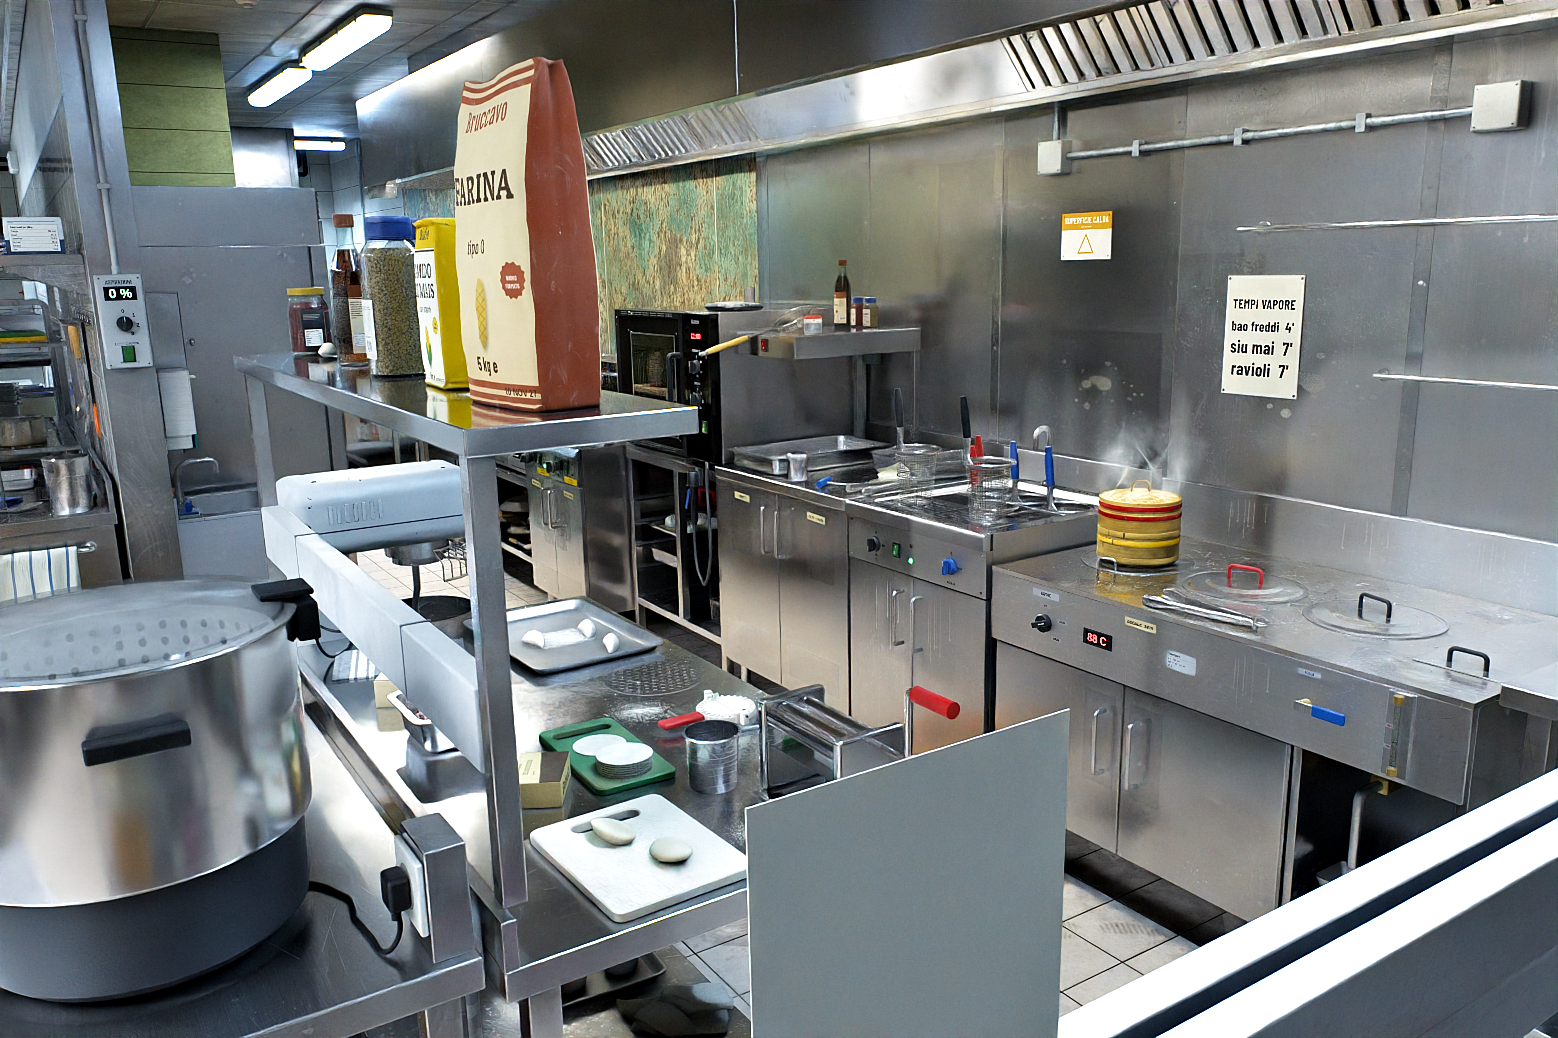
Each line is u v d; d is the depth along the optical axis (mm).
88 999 1173
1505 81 2544
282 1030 1164
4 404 4926
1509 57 2572
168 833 1151
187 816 1160
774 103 4524
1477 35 2561
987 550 3161
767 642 4196
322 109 8473
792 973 197
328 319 2242
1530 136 2559
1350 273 2940
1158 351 3462
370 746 1763
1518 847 329
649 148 5517
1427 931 290
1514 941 317
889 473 3940
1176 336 3402
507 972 1293
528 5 5043
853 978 204
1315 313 3033
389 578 6295
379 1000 1214
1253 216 3143
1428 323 2797
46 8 3416
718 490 4379
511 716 1272
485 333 1305
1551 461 2613
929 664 3435
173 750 1142
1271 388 3163
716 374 4272
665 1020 2198
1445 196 2724
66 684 1083
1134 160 3440
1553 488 2617
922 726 3504
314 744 1852
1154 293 3446
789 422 4477
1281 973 274
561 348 1264
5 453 4248
